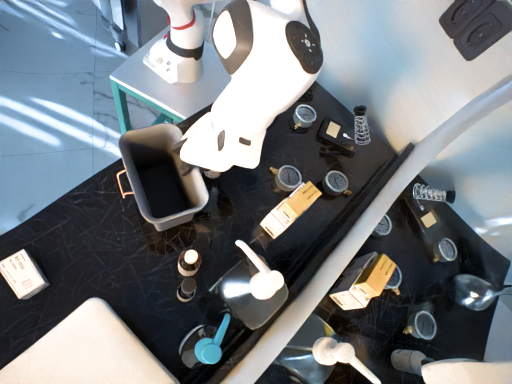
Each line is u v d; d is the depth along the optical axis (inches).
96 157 63.97
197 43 37.43
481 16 27.49
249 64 15.05
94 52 76.13
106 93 71.55
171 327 23.38
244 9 15.03
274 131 34.63
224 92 17.12
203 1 32.36
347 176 34.45
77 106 68.04
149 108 72.75
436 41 31.46
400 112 38.02
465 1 28.65
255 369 17.13
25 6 76.76
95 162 63.43
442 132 28.34
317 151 34.95
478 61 27.88
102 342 17.37
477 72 27.99
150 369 17.45
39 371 16.18
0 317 20.86
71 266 23.33
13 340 20.50
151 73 41.38
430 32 32.00
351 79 46.46
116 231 25.49
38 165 59.80
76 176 61.05
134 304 23.41
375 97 42.01
